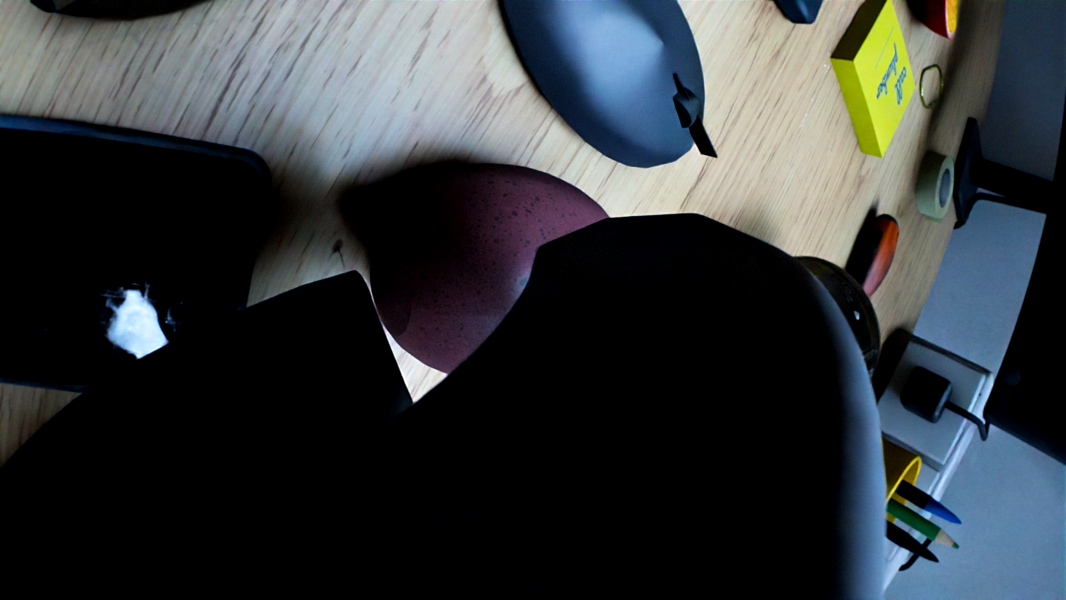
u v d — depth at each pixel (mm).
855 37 256
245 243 137
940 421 382
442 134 167
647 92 166
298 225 153
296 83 137
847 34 261
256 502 65
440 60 157
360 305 96
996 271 450
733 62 222
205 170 124
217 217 130
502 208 132
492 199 133
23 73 88
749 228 266
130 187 113
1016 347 257
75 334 115
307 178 149
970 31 390
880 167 332
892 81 280
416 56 153
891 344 446
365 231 165
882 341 433
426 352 140
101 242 113
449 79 161
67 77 97
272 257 152
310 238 156
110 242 115
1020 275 427
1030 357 248
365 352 93
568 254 58
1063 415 220
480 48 162
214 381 61
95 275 115
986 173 419
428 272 129
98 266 115
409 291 132
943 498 424
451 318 132
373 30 142
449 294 130
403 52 150
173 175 119
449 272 129
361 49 143
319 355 77
